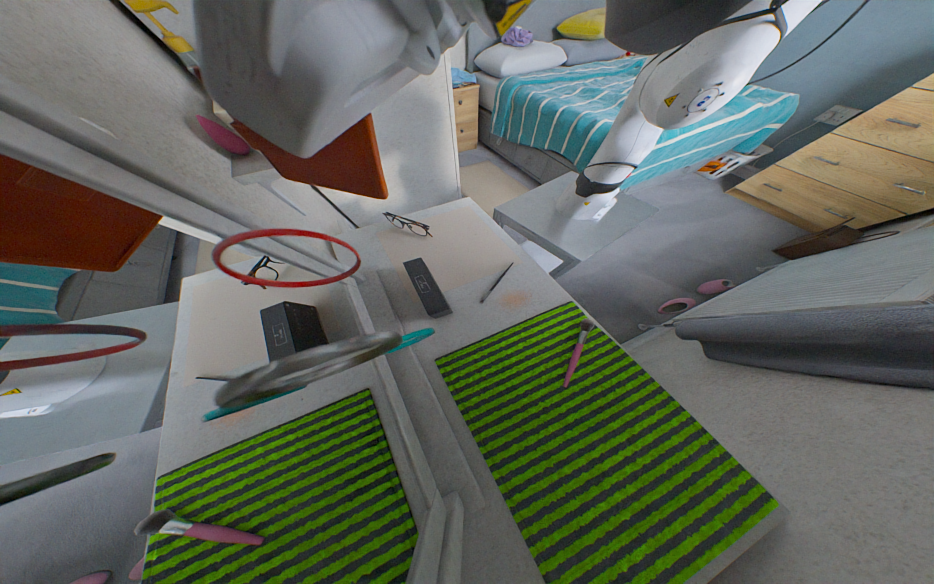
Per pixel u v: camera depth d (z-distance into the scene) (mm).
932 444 243
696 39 242
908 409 286
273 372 56
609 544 210
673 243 1318
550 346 314
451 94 522
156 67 283
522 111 1318
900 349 325
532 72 1357
